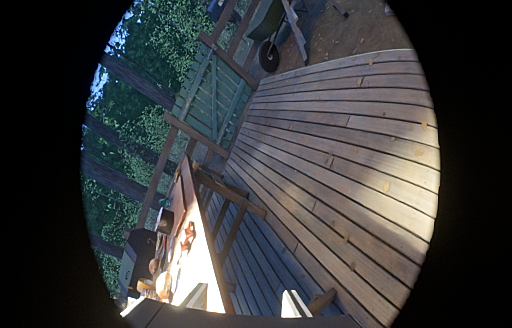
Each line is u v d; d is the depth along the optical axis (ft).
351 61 4.239
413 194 2.284
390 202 2.547
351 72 4.130
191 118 7.985
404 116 2.735
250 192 6.185
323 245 3.290
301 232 3.827
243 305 4.495
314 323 0.182
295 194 4.368
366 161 3.126
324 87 4.803
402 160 2.576
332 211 3.383
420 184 2.232
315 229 3.564
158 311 0.167
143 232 7.025
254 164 6.641
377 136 3.083
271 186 5.295
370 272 2.449
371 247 2.569
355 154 3.368
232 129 9.124
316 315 2.049
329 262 3.068
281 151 5.477
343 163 3.537
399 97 2.904
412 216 2.203
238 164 7.884
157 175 7.921
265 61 7.550
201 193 8.431
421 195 2.173
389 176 2.688
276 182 5.159
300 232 3.849
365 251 2.624
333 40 5.138
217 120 8.625
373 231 2.627
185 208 2.972
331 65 4.856
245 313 4.325
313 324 0.181
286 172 4.938
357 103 3.704
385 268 2.297
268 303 3.864
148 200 7.925
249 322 0.179
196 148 17.281
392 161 2.716
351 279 2.646
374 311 2.179
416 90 2.624
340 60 4.601
